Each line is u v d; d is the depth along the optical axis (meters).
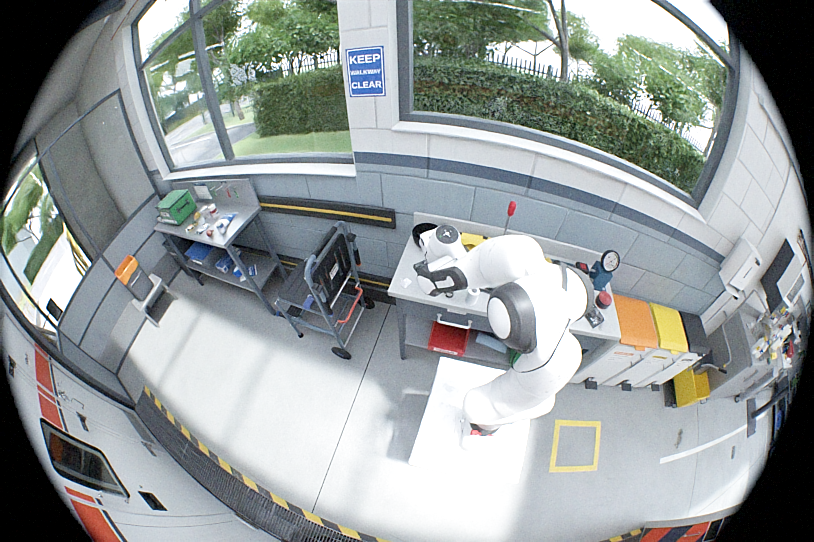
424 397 1.539
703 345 0.831
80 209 1.737
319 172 1.220
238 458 1.180
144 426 1.105
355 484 1.162
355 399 1.532
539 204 1.025
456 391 0.910
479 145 0.919
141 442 0.843
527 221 1.113
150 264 1.863
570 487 1.010
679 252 0.839
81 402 0.473
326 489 1.127
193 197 1.621
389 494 1.125
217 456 1.155
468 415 0.544
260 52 4.129
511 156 0.909
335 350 1.626
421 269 0.749
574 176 0.864
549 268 0.413
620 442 1.123
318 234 1.616
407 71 0.830
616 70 3.364
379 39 0.670
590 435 1.225
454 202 1.164
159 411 1.270
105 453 0.374
